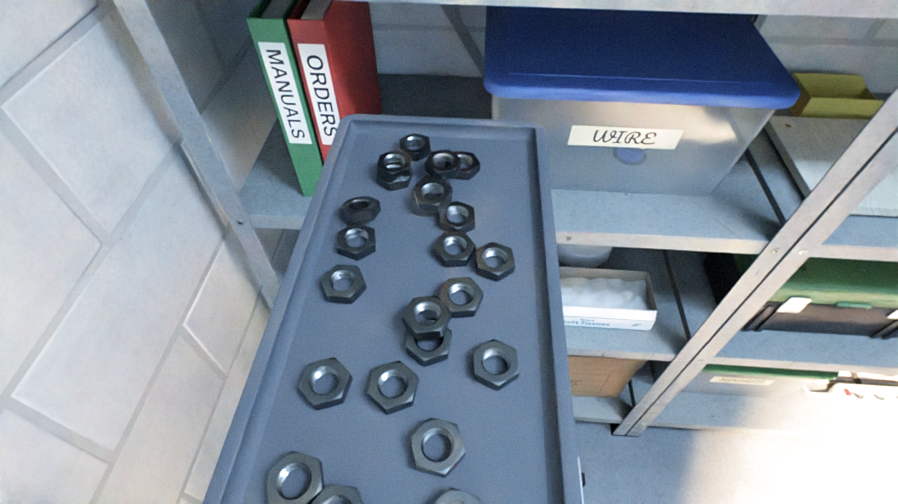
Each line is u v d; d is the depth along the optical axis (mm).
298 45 583
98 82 559
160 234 686
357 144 386
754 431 1333
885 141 578
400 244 318
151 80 650
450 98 973
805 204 661
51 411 519
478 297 282
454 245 318
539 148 368
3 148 451
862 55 939
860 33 908
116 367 613
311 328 277
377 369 252
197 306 789
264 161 846
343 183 356
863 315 981
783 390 1388
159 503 718
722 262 1080
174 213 716
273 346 260
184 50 719
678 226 748
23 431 487
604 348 1032
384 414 245
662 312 1091
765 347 1034
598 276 1104
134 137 623
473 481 225
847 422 1329
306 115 662
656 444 1405
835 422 1329
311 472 220
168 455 734
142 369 663
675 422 1328
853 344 1039
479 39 968
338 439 237
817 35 916
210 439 855
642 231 741
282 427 241
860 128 872
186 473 786
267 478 218
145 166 647
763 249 742
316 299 290
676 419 1333
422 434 231
